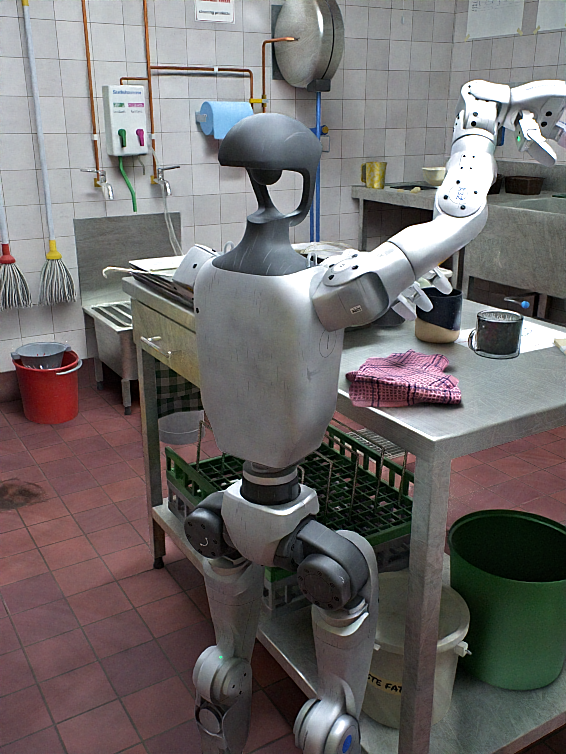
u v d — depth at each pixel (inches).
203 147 148.54
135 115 135.96
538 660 59.19
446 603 57.92
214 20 142.43
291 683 73.06
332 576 43.35
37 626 81.15
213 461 88.10
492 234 138.01
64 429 130.46
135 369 134.47
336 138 163.78
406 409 44.98
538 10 152.27
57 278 139.09
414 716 48.55
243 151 37.69
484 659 60.32
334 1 137.95
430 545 44.45
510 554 66.88
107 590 87.05
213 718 54.31
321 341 40.37
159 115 142.23
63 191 137.07
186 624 81.31
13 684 73.14
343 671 47.33
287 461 42.52
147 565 91.73
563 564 63.70
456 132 41.63
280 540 44.57
